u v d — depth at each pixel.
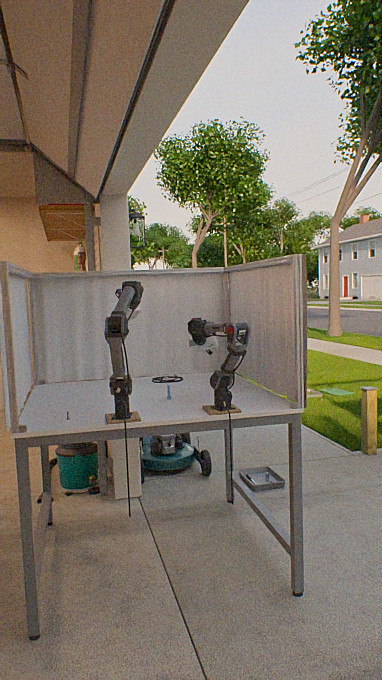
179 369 3.523
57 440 2.182
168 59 1.491
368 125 13.044
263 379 2.931
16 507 3.652
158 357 3.461
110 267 3.572
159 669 2.037
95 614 2.401
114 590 2.589
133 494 3.745
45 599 2.534
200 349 2.632
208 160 27.089
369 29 12.824
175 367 3.500
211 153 26.663
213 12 1.247
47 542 3.118
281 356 2.677
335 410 6.068
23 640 2.238
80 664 2.081
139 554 2.935
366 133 13.219
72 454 3.899
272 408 2.409
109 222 3.545
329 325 14.905
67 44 1.682
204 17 1.268
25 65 2.141
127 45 1.421
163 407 2.512
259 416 2.350
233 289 3.444
